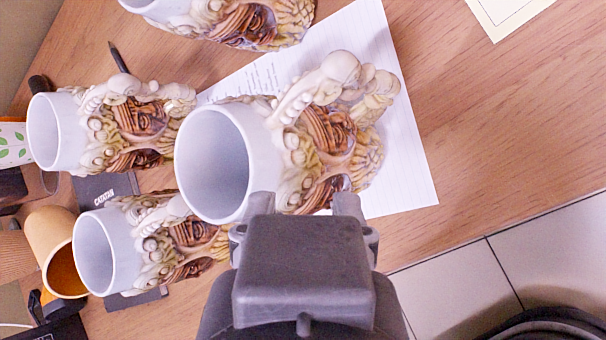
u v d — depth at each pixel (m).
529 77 0.269
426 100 0.311
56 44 0.651
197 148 0.269
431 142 0.312
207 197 0.267
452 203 0.307
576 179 0.260
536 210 0.275
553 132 0.264
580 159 0.257
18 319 0.991
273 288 0.093
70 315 0.685
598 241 0.888
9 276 0.705
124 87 0.342
